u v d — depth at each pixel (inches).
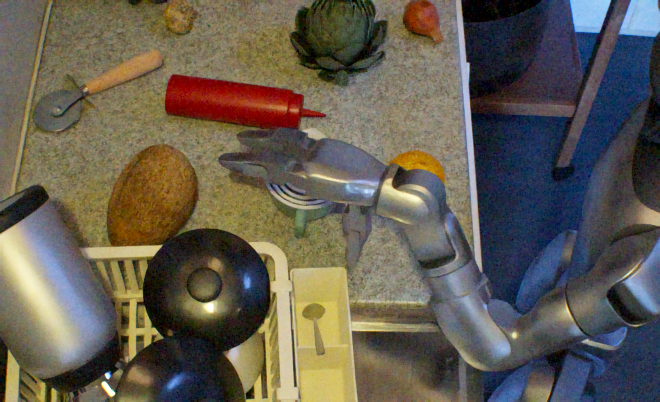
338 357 49.98
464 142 58.07
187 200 52.49
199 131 57.73
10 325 43.96
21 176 56.05
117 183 52.20
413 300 53.29
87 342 44.48
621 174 47.47
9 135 54.96
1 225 42.73
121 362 46.82
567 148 93.81
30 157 56.60
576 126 90.95
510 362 48.61
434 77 60.04
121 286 51.65
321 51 57.19
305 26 58.93
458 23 64.88
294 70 59.93
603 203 47.92
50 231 44.11
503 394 61.92
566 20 93.58
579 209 97.89
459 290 47.64
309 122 58.23
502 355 48.24
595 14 106.65
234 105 56.33
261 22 61.58
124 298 52.11
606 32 80.30
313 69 60.01
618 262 44.86
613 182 47.77
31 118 57.91
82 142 57.16
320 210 52.85
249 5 62.19
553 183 99.17
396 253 54.50
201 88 56.47
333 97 59.11
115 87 59.01
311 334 52.00
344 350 49.33
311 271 50.38
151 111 58.28
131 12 61.71
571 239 64.20
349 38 56.47
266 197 55.85
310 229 55.01
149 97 58.73
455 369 51.73
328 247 54.54
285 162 46.86
